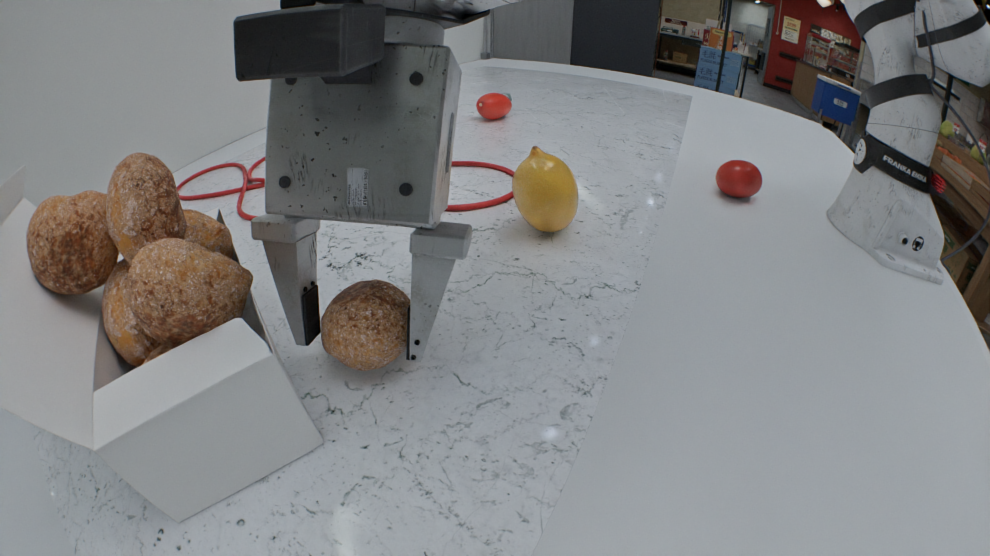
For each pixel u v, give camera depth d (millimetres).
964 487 137
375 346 215
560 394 242
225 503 170
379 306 222
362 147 169
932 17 188
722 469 198
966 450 161
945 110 1513
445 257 199
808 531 159
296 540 161
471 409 232
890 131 322
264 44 97
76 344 134
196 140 611
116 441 113
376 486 191
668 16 6524
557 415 230
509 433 220
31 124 262
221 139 664
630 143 621
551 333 283
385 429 219
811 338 278
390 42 153
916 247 358
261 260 349
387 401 234
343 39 100
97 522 131
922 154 299
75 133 361
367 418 224
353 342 212
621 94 953
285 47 99
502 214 416
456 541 170
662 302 313
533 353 268
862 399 225
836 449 197
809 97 5387
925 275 350
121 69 400
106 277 163
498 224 399
